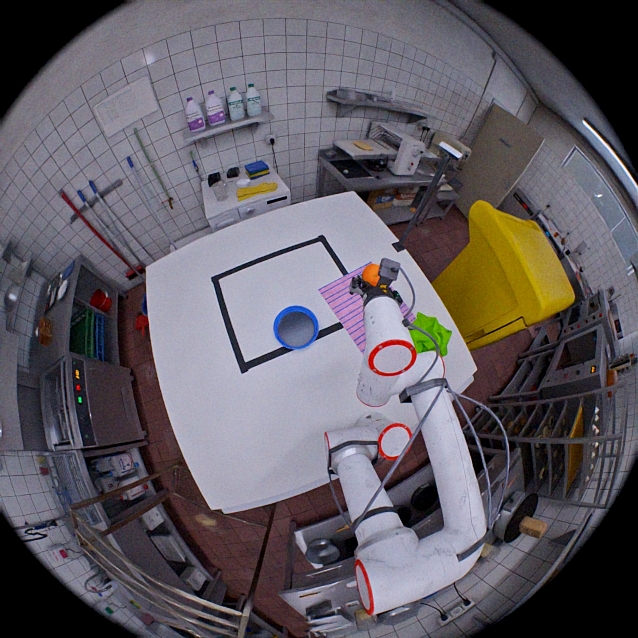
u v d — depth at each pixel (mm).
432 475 1108
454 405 1498
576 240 1167
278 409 707
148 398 1477
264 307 854
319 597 319
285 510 1181
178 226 1607
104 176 767
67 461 406
